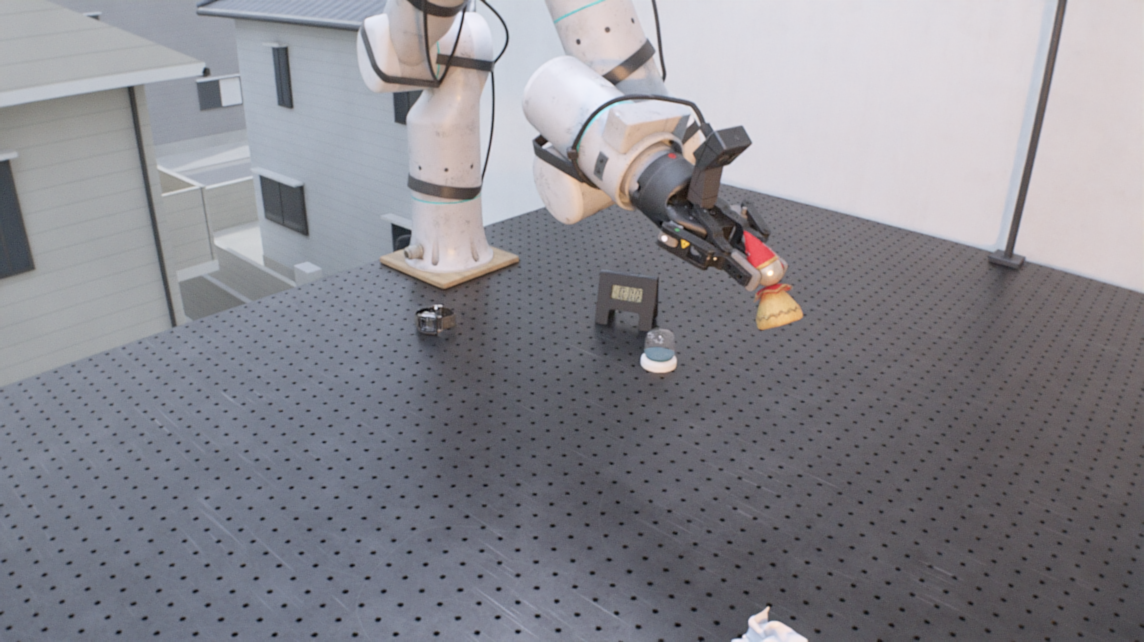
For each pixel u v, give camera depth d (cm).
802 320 129.0
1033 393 108.9
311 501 85.6
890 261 154.0
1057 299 139.3
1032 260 160.9
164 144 2911.1
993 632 69.6
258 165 1784.0
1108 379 112.7
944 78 161.8
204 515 82.7
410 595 73.7
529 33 235.5
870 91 173.5
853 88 175.9
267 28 1588.2
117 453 92.0
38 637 66.2
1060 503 86.5
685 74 204.4
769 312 78.3
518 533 82.0
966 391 109.2
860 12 169.2
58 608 69.5
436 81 126.7
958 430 100.3
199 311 1632.0
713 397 107.0
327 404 103.4
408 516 83.9
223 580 74.3
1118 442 97.6
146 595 71.9
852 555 79.4
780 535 82.2
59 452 91.6
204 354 114.6
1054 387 110.5
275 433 97.0
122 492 85.5
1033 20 146.4
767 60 187.8
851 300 136.7
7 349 822.4
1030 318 131.6
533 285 139.5
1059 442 97.7
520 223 168.9
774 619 71.7
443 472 91.0
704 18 195.5
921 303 136.2
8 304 810.5
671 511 85.9
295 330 122.2
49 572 73.6
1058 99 148.0
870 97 173.9
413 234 143.3
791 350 119.6
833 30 174.7
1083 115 145.7
